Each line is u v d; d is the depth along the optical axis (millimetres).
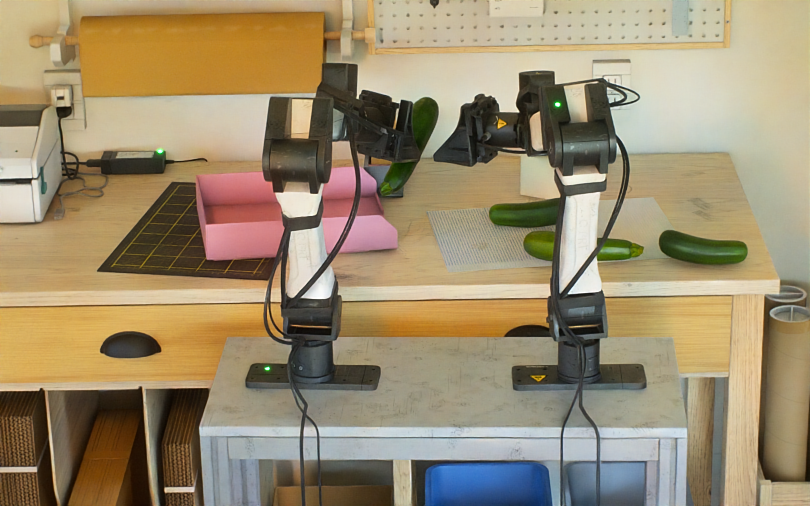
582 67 4107
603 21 4049
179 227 3833
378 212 3867
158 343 3618
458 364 3295
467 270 3619
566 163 3066
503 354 3326
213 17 3955
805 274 4259
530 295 3567
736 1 4056
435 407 3156
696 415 4290
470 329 3603
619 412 3127
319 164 3038
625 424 3090
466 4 4040
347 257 3688
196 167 4141
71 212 3925
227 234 3654
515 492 4146
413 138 3477
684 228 3780
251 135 4165
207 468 3139
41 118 3928
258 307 3592
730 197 3921
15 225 3869
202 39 3931
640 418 3107
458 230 3794
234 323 3603
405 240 3756
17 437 3826
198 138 4168
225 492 3152
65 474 3883
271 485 4283
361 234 3692
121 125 4160
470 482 4140
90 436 4086
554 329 3182
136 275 3633
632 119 4144
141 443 4165
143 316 3600
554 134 3057
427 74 4115
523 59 4102
